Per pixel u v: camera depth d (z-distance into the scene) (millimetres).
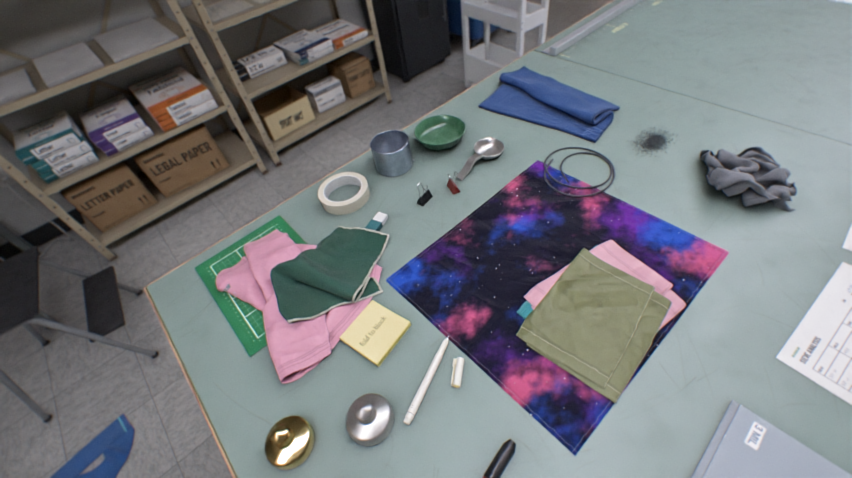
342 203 758
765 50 983
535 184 762
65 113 1854
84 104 2028
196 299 675
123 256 2065
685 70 966
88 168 1800
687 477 431
